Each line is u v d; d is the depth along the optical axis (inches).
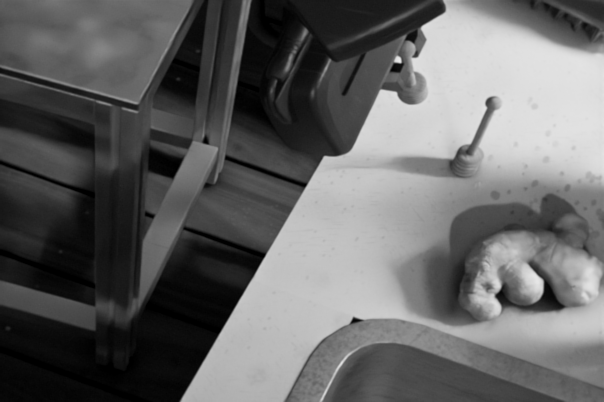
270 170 85.61
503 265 42.65
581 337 43.16
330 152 32.51
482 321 43.09
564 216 44.21
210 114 77.27
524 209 45.37
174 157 85.35
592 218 45.47
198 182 78.30
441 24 49.00
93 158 84.70
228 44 70.44
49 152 84.60
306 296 42.90
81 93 52.13
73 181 83.72
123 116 52.80
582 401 41.97
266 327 42.21
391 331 42.52
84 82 51.96
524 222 45.12
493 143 46.60
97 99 52.20
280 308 42.60
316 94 30.85
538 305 43.59
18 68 51.98
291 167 85.84
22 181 83.32
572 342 43.04
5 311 73.88
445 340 42.55
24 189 83.06
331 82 31.20
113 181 58.20
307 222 44.27
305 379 41.40
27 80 52.32
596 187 46.12
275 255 43.53
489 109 42.32
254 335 42.04
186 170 78.63
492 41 48.85
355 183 45.21
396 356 43.12
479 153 45.05
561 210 45.50
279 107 30.67
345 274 43.44
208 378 41.16
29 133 85.15
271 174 85.85
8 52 52.31
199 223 83.13
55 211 82.50
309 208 44.54
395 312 42.94
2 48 52.37
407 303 43.14
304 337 42.17
